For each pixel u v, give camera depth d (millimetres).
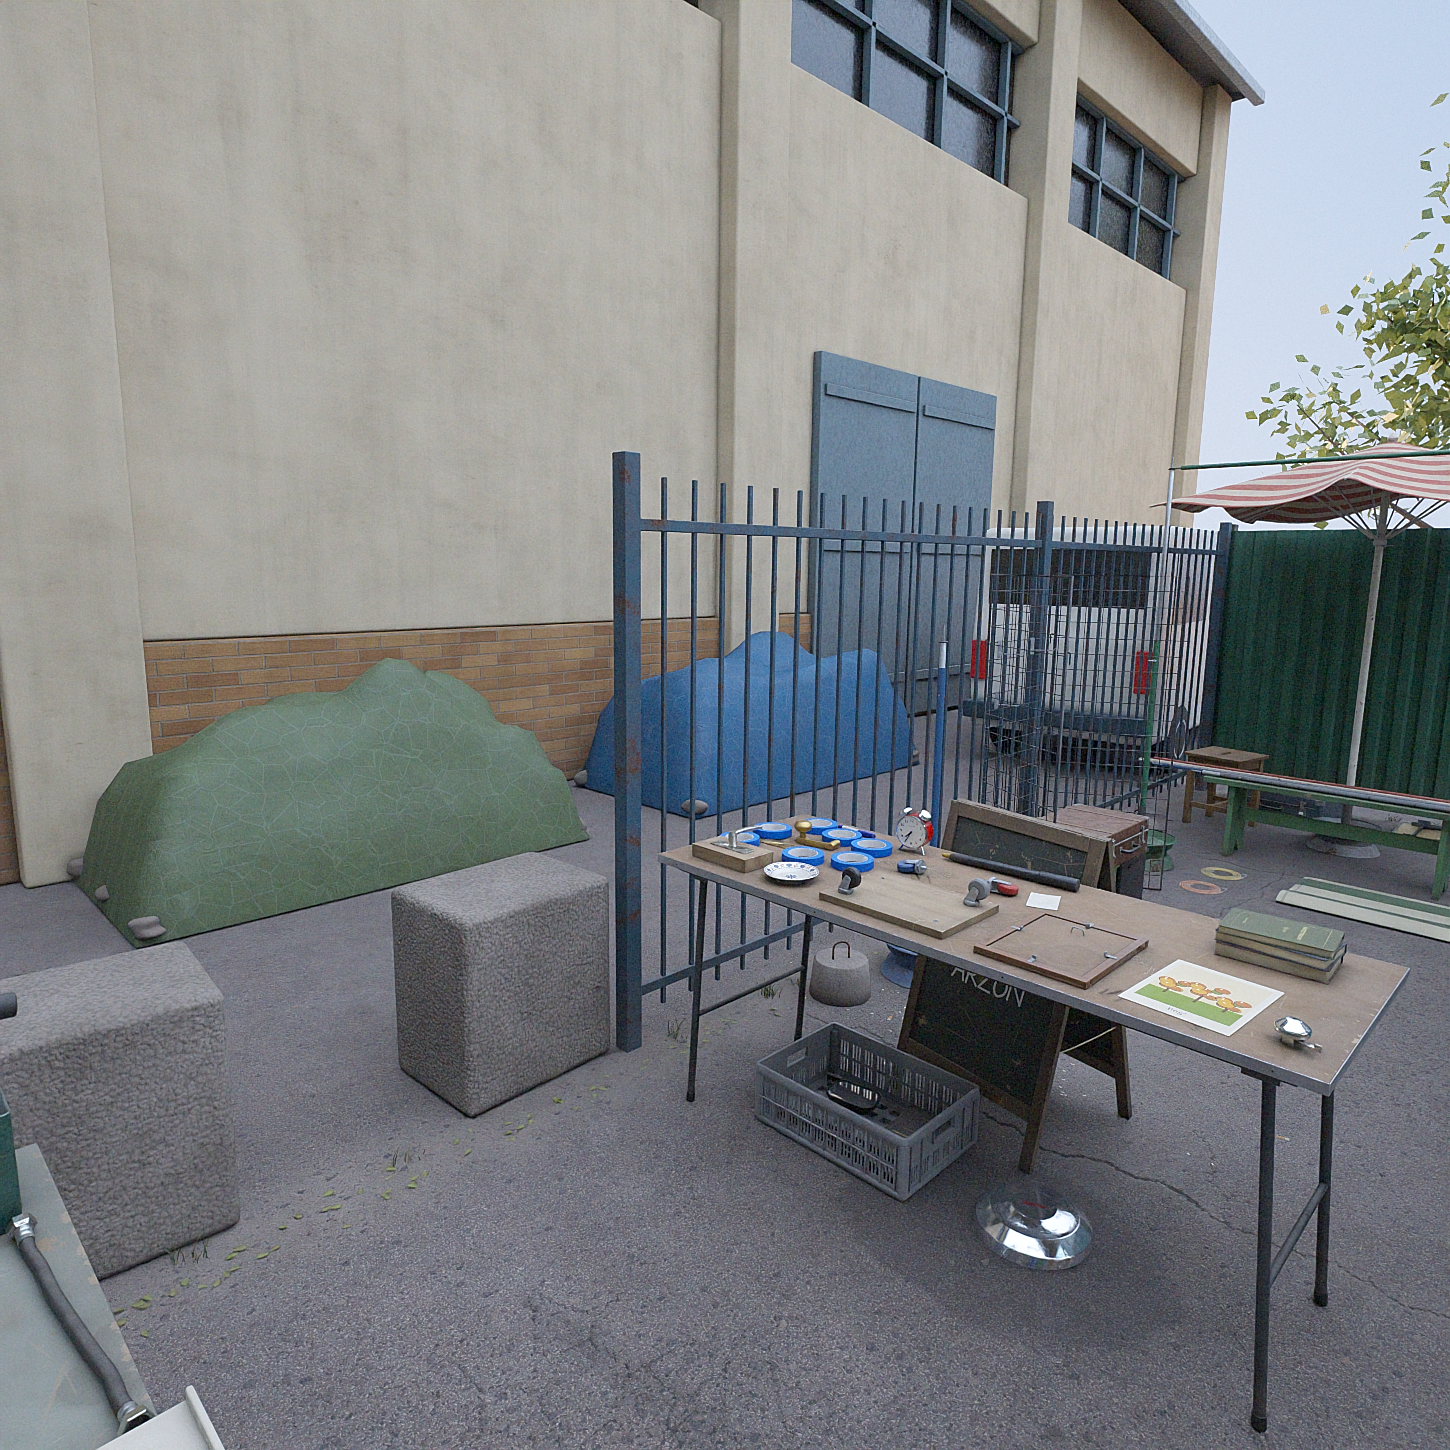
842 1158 2405
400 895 2719
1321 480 4610
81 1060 1916
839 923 2143
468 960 2524
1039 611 4555
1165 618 6514
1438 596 5562
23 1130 1866
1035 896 2278
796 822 2708
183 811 3878
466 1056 2567
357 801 4352
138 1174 2014
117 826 4113
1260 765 5593
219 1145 2115
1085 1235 2130
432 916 2600
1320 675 6050
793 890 2304
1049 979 1824
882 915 2116
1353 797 4642
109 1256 1997
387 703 4568
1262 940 1889
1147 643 6513
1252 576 6253
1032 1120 2404
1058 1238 2099
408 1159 2400
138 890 3772
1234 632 6369
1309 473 4749
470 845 4707
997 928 2078
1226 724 6472
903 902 2180
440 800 4624
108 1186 1979
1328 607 5979
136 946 3698
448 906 2605
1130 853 3951
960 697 4170
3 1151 1037
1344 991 1789
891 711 7100
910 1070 2639
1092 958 1892
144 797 3972
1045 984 1802
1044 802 4595
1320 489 4461
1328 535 5923
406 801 4518
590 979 2859
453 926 2530
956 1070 2611
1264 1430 1685
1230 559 6342
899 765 7119
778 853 2597
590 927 2834
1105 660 5208
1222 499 4782
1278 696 6234
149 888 3745
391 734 4539
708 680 5979
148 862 3760
